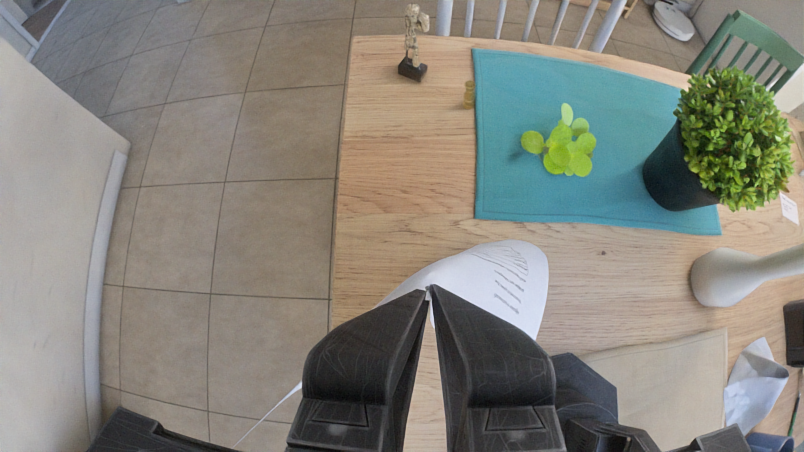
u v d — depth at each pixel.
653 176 0.406
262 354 1.087
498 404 0.065
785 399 0.333
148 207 1.226
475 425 0.061
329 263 1.167
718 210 0.427
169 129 1.321
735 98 0.255
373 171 0.440
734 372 0.355
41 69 1.552
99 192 1.130
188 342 1.092
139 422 0.057
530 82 0.476
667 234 0.418
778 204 0.432
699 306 0.390
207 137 1.303
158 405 1.025
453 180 0.437
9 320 0.623
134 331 1.096
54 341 0.831
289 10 1.496
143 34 1.518
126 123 1.342
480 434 0.059
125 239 1.191
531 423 0.060
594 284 0.401
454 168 0.441
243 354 1.086
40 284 0.798
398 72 0.477
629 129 0.459
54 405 0.748
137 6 1.616
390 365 0.069
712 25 1.387
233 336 1.101
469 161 0.444
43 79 0.714
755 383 0.317
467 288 0.165
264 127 1.308
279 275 1.157
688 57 1.462
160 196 1.238
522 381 0.065
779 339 0.366
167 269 1.160
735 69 0.248
